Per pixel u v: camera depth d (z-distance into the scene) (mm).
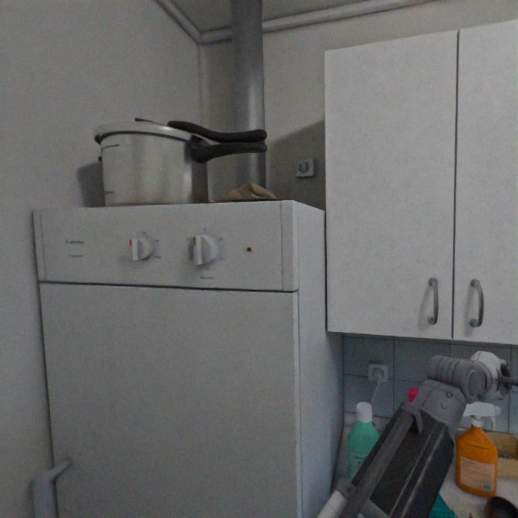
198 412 503
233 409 486
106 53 734
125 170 545
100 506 573
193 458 512
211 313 483
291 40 1031
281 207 442
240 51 846
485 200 609
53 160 613
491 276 616
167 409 518
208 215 472
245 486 491
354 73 653
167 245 494
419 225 643
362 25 972
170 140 571
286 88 1047
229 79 1096
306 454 522
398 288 663
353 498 280
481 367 466
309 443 545
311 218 562
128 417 540
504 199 600
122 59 780
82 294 546
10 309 541
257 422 477
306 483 522
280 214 445
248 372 475
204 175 657
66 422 579
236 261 466
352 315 692
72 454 581
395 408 1031
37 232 562
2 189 530
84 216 532
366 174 662
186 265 488
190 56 1063
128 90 799
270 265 453
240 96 857
